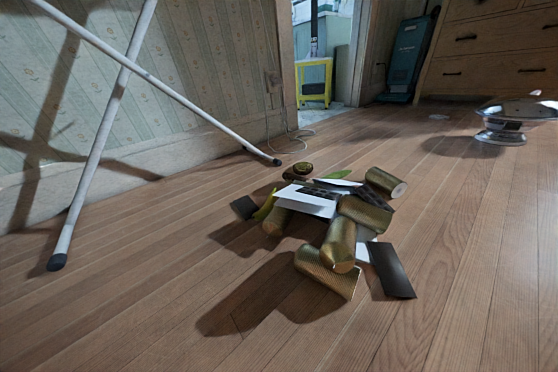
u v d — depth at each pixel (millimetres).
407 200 584
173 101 805
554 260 382
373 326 315
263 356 294
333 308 343
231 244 495
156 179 865
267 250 468
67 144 647
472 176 664
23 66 531
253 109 1084
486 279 363
